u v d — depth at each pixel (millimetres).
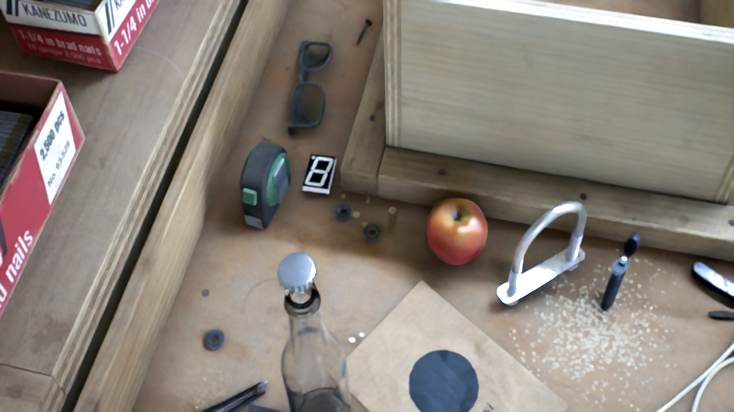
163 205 889
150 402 857
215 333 893
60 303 365
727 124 839
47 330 358
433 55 863
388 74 900
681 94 824
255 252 954
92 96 433
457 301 911
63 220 389
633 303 903
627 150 901
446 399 846
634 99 844
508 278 925
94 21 415
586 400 843
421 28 840
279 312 910
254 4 1060
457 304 909
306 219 978
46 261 377
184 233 920
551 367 864
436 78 887
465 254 893
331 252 951
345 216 970
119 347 799
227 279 936
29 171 367
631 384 851
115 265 388
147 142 414
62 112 390
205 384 866
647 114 855
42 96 397
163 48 451
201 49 451
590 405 840
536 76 852
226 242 963
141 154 410
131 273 913
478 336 883
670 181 921
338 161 1024
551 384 854
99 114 426
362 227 969
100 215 390
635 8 1158
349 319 903
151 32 458
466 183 952
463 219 896
